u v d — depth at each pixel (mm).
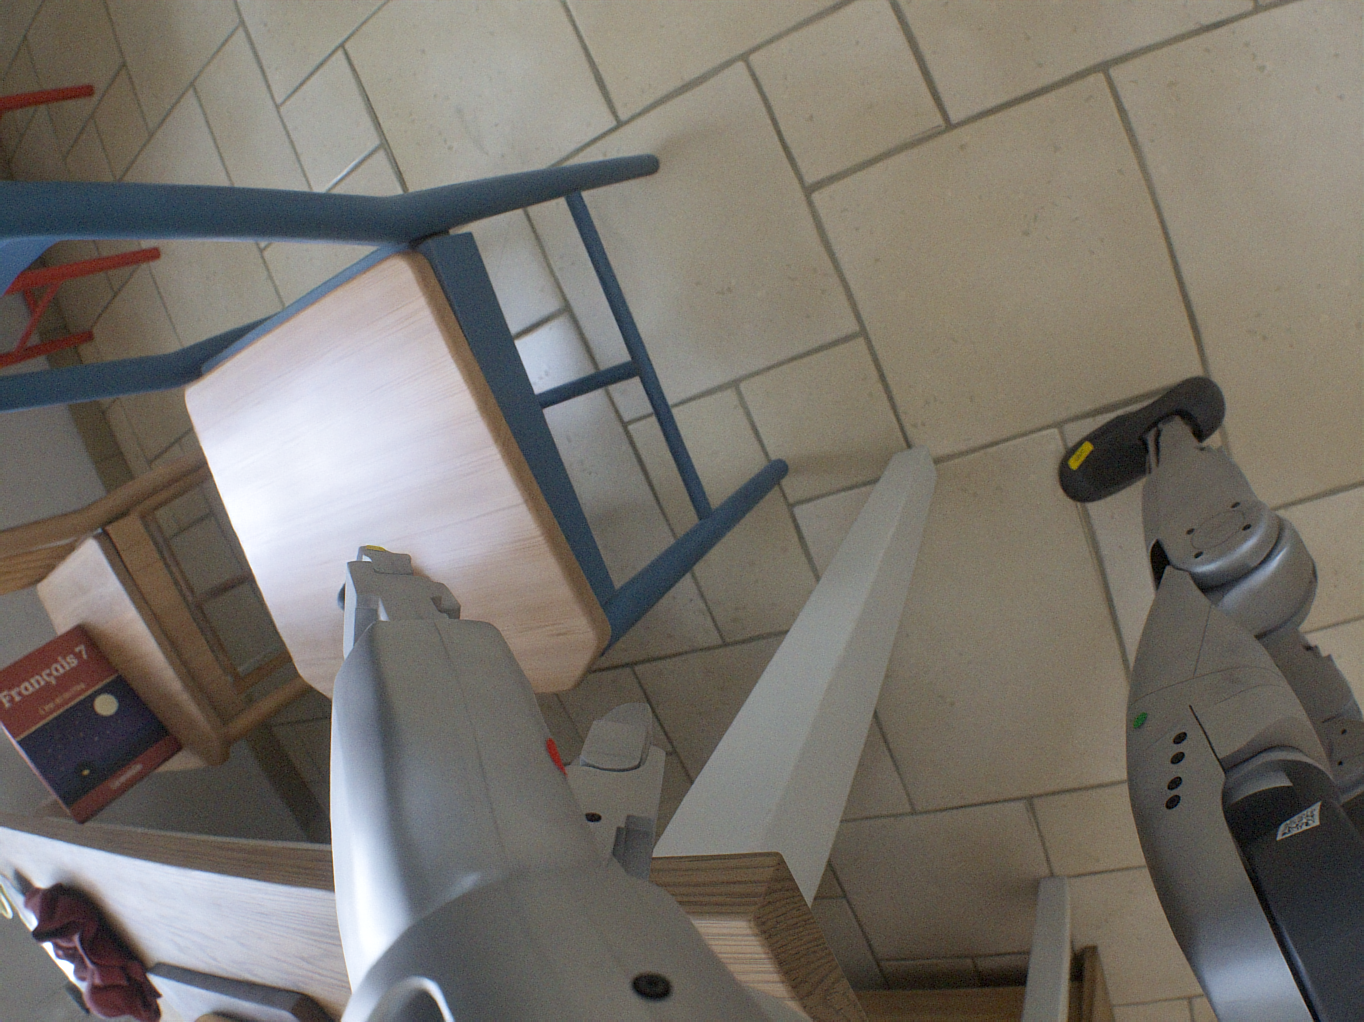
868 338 900
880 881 1203
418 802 115
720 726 1201
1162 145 699
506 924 90
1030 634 953
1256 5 608
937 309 856
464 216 593
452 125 995
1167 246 735
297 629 764
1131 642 904
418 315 554
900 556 694
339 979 389
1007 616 957
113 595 940
